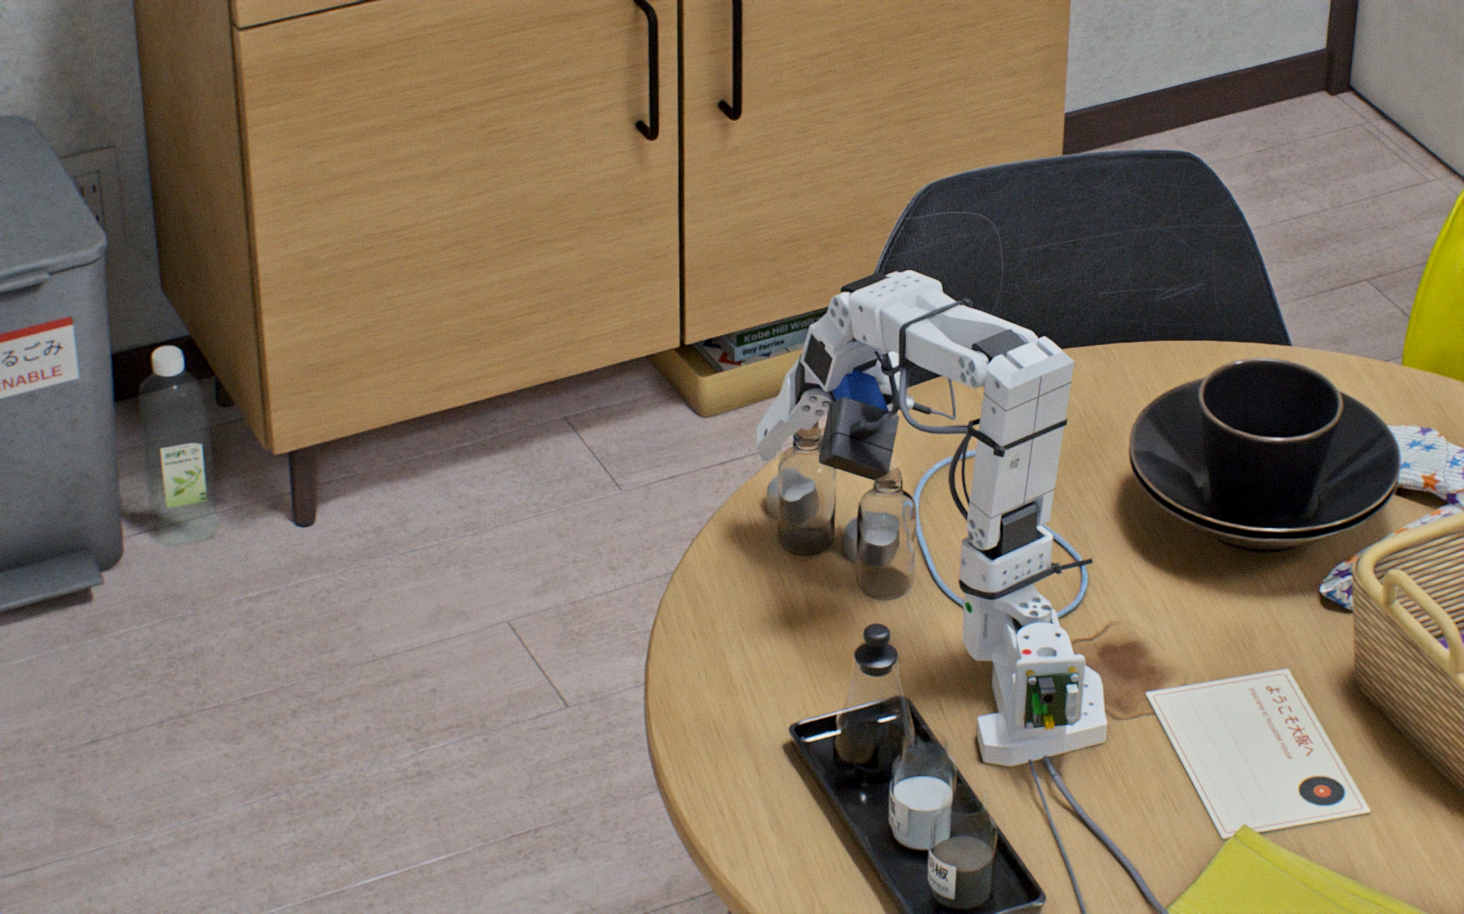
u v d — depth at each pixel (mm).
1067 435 2618
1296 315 4073
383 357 3579
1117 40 4303
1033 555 2324
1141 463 2498
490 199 3542
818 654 2404
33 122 3606
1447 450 2576
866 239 3798
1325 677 2394
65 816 3326
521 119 3511
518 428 3858
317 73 3373
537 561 3667
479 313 3607
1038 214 2675
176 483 3624
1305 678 2393
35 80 3642
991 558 2321
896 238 2633
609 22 3501
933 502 2547
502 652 3544
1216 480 2498
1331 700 2375
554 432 3854
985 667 2396
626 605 3611
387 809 3348
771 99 3643
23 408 3475
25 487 3527
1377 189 4304
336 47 3369
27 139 3576
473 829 3328
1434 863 2243
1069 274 2705
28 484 3527
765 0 3576
